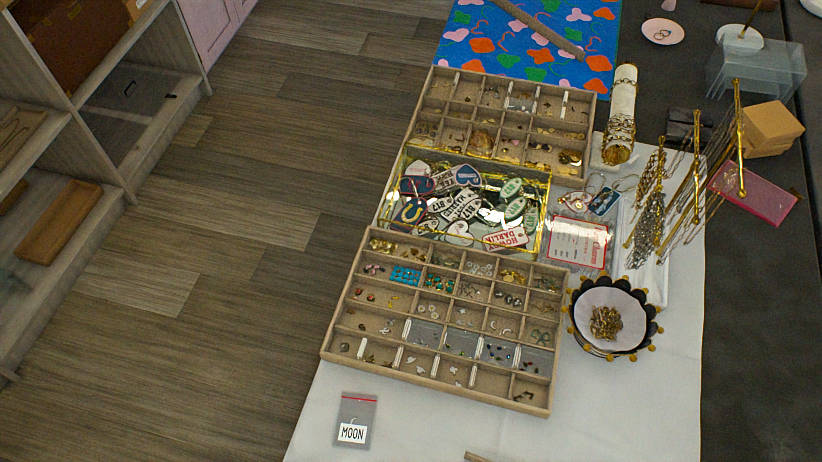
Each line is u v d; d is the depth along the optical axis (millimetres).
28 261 1904
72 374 1805
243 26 2787
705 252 975
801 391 838
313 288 1965
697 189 747
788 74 1222
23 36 1543
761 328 895
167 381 1787
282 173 2257
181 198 2195
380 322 905
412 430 814
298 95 2507
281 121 2419
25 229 1978
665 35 1292
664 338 888
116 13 1902
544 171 1068
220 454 1661
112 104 2321
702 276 947
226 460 1652
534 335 889
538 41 1294
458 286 940
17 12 1657
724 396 836
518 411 820
